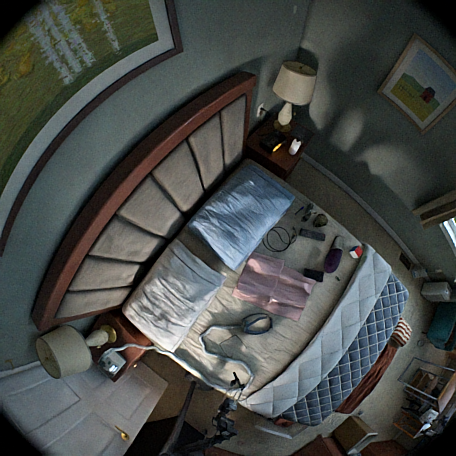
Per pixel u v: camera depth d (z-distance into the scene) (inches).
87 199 19.61
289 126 51.57
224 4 10.78
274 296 39.49
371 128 40.21
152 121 21.17
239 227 38.46
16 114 4.72
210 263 41.73
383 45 15.09
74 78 7.77
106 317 37.77
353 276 38.72
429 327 51.94
